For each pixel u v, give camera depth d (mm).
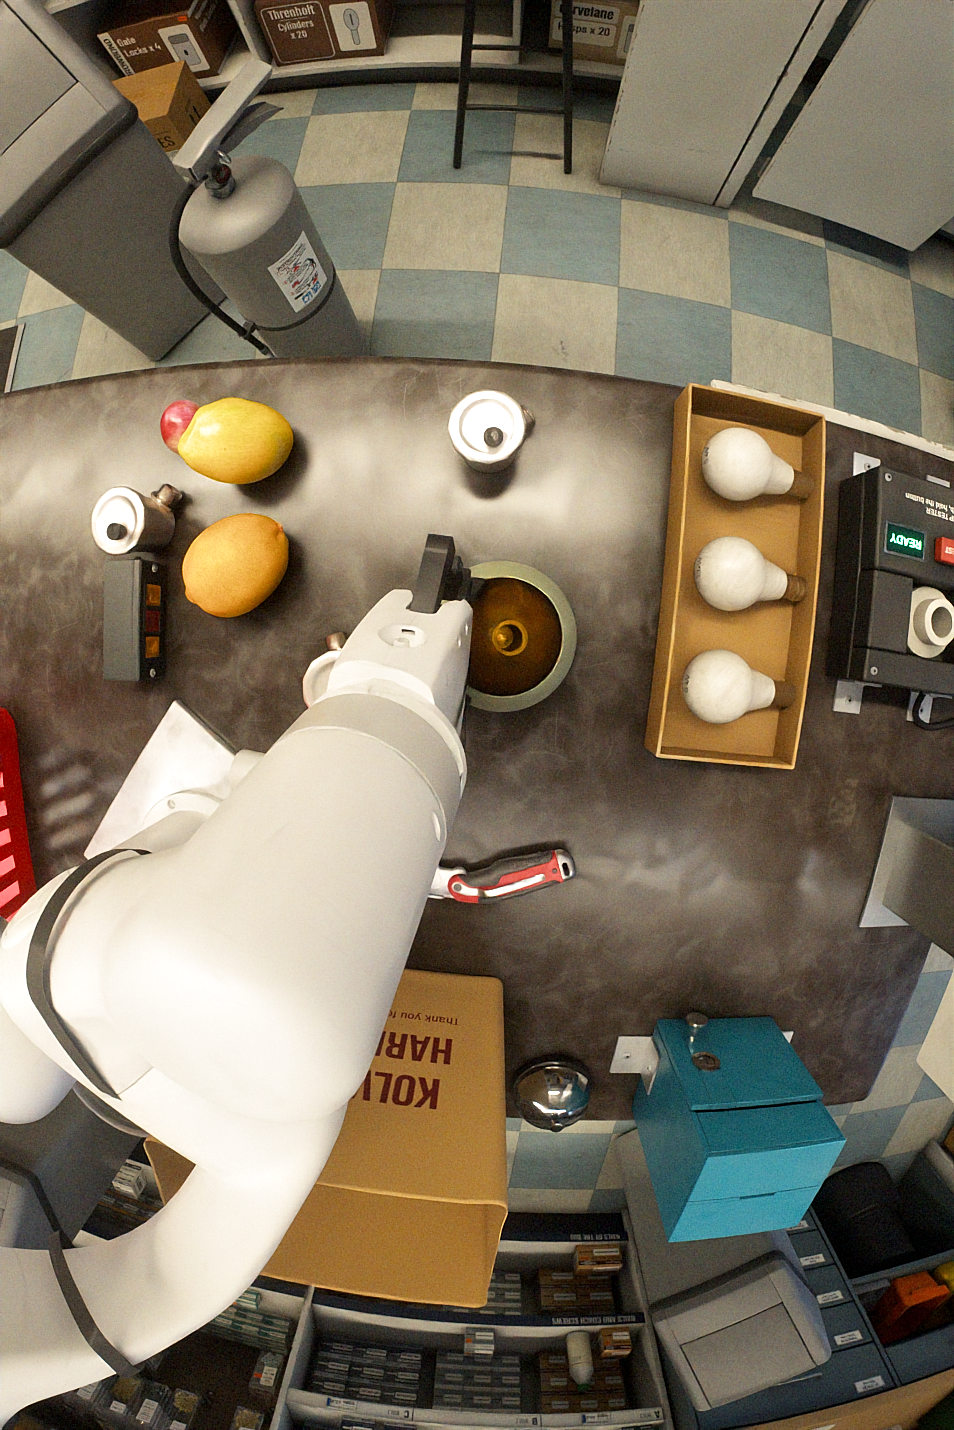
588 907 498
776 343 1175
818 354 1173
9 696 485
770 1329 779
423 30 947
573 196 1128
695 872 491
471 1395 1026
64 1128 1116
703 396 404
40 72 438
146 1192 1503
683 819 484
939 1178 1407
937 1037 340
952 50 435
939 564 382
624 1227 1532
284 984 108
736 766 475
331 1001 113
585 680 468
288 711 479
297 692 476
